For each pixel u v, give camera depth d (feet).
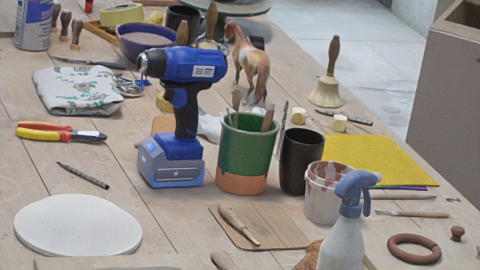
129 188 8.138
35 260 7.069
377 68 18.545
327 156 8.959
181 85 7.977
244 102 9.563
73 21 10.026
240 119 8.352
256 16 11.544
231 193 8.276
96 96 9.108
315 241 7.545
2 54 9.845
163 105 9.270
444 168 11.774
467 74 11.355
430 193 8.758
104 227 7.350
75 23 10.022
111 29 10.408
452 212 8.547
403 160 9.118
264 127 8.082
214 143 8.940
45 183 8.030
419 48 19.661
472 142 11.584
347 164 8.900
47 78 9.323
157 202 8.026
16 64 9.702
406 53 19.349
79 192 7.989
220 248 7.627
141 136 8.863
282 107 9.710
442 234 8.096
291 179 8.320
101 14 10.446
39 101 9.142
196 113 8.121
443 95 11.508
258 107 9.241
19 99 9.123
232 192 8.264
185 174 8.221
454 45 11.293
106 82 9.236
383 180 8.759
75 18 10.050
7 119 8.792
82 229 7.290
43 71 9.442
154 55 7.821
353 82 17.878
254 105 9.661
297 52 10.853
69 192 7.969
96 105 8.970
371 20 20.513
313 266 7.400
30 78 9.496
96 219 7.364
